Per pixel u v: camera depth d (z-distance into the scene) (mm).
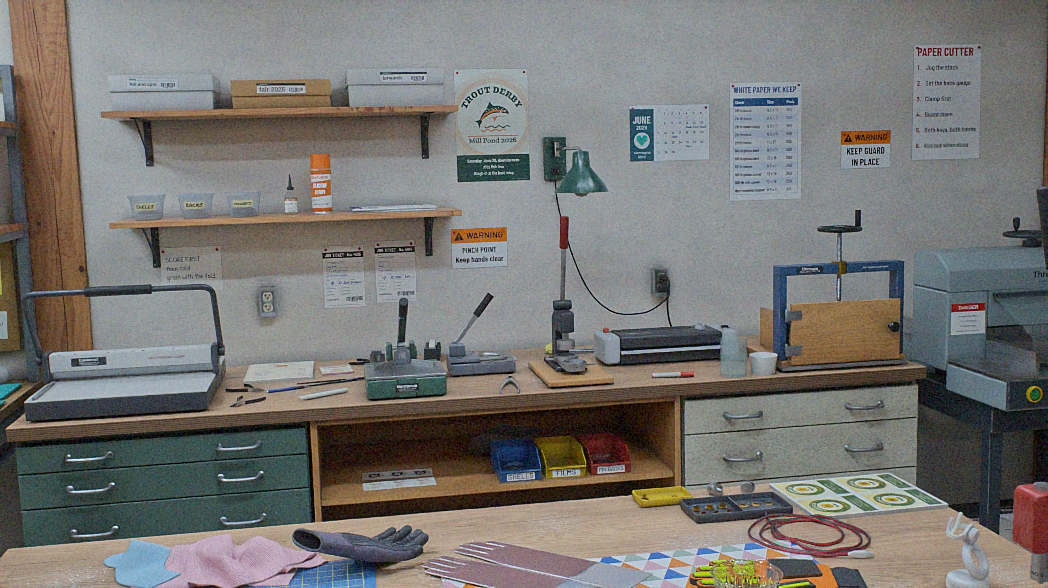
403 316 3058
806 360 3268
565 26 3706
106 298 3539
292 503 3011
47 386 3014
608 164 3794
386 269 3695
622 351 3430
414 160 3668
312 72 3571
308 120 3588
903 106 3972
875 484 2202
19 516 3574
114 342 3561
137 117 3261
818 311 3255
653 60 3778
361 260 3676
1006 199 4096
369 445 3608
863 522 2002
